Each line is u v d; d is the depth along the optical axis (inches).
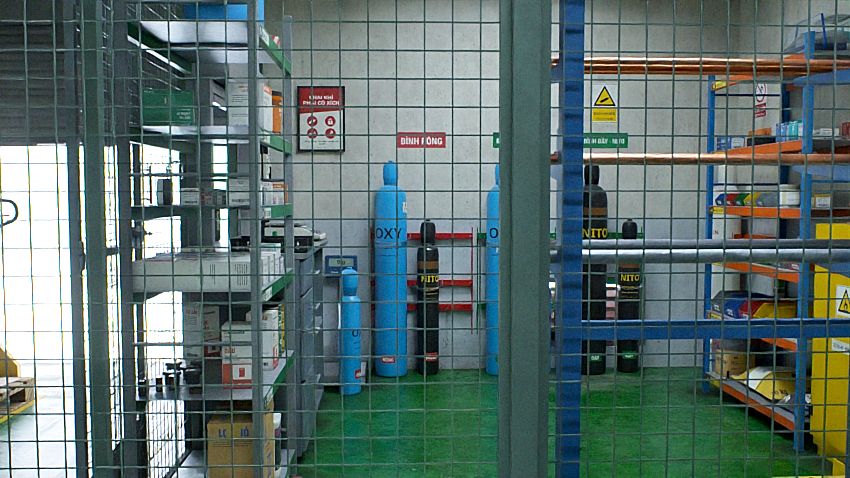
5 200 199.40
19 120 212.28
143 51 213.73
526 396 56.65
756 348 202.19
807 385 168.69
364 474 139.04
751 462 144.62
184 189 103.09
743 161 60.09
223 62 133.02
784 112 193.07
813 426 148.07
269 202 116.90
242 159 180.99
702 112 222.39
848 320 59.82
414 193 220.57
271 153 218.37
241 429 105.20
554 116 220.83
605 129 221.60
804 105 147.97
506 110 55.86
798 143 150.50
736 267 178.09
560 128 58.46
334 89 217.32
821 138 154.94
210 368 122.51
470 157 220.59
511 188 56.20
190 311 127.22
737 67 64.32
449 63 218.82
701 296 225.51
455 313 223.02
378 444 155.86
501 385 57.02
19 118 212.32
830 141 153.72
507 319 56.75
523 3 55.00
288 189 135.37
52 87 212.66
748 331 57.90
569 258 58.37
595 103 220.95
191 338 127.42
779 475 137.79
